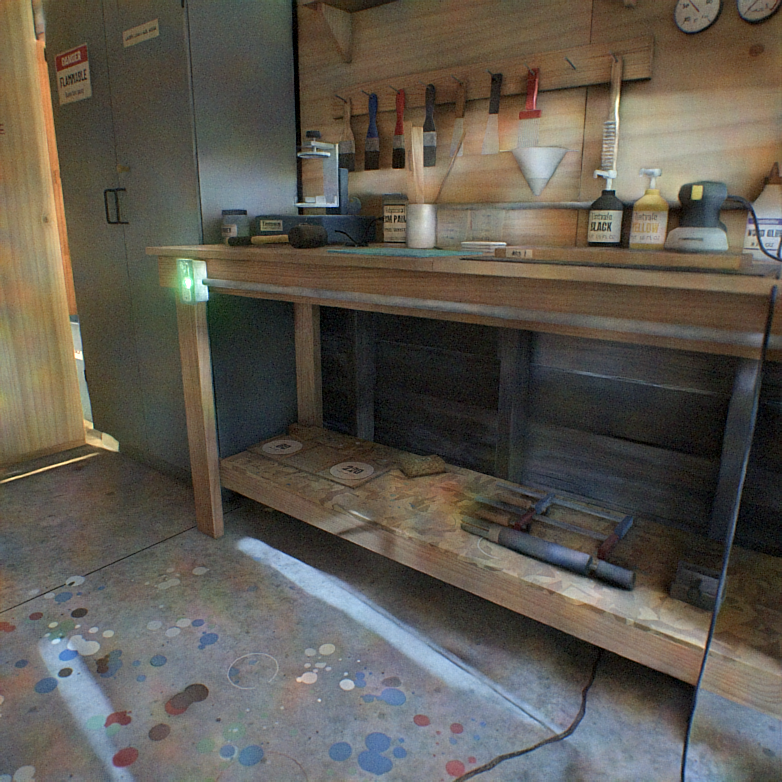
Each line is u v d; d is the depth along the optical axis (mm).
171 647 1358
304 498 1574
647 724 1146
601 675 1277
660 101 1336
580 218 1507
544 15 1451
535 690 1237
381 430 2227
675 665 1034
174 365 2037
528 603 1201
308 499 1563
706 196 1072
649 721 1153
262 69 1870
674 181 1355
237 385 2011
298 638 1394
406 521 1430
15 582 1593
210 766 1054
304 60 1949
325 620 1459
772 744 1093
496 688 1243
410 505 1510
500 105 1572
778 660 962
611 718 1162
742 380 1360
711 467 1534
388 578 1635
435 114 1696
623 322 874
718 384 1482
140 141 1888
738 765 1051
